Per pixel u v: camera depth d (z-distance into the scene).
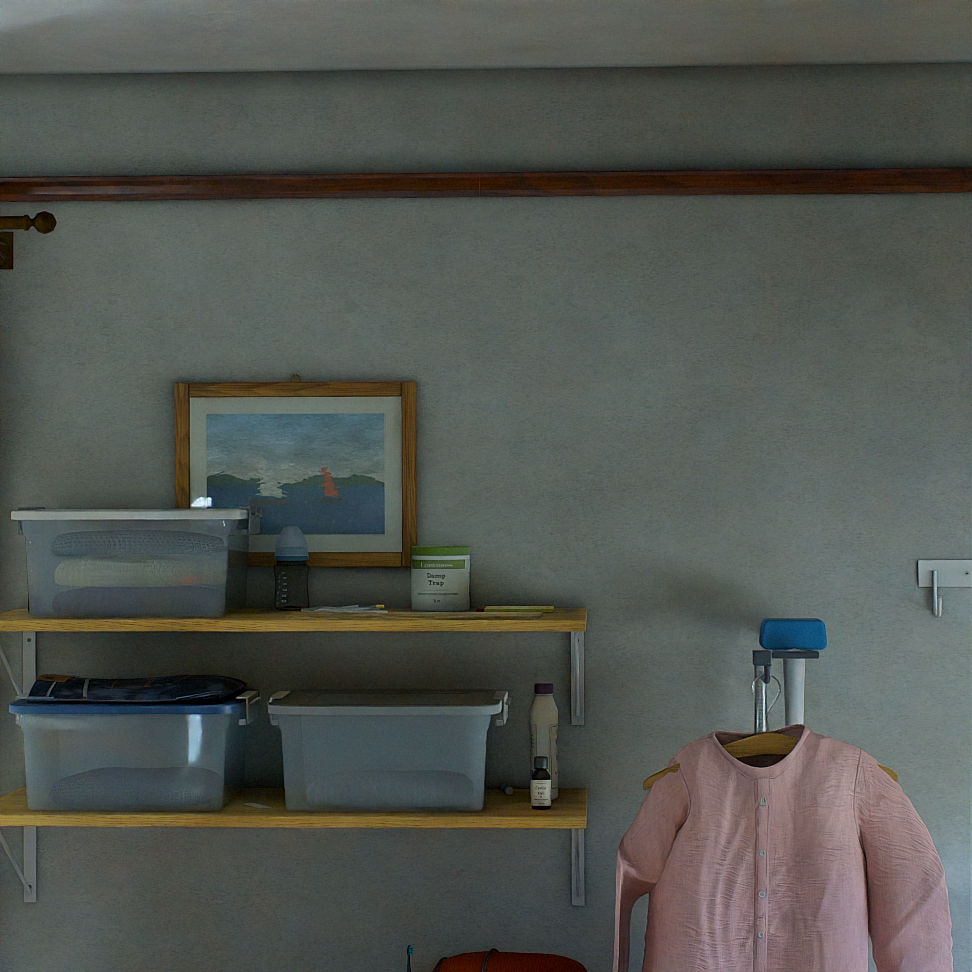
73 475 4.346
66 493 4.347
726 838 3.925
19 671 4.351
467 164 4.309
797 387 4.278
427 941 4.312
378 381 4.317
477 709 3.946
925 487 4.266
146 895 4.339
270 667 4.327
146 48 4.098
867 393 4.271
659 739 4.291
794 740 3.988
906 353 4.268
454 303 4.310
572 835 4.291
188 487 4.318
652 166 4.292
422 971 4.313
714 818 3.920
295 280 4.325
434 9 3.769
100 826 3.970
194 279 4.335
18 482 4.352
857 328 4.272
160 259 4.338
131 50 4.116
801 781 3.947
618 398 4.295
